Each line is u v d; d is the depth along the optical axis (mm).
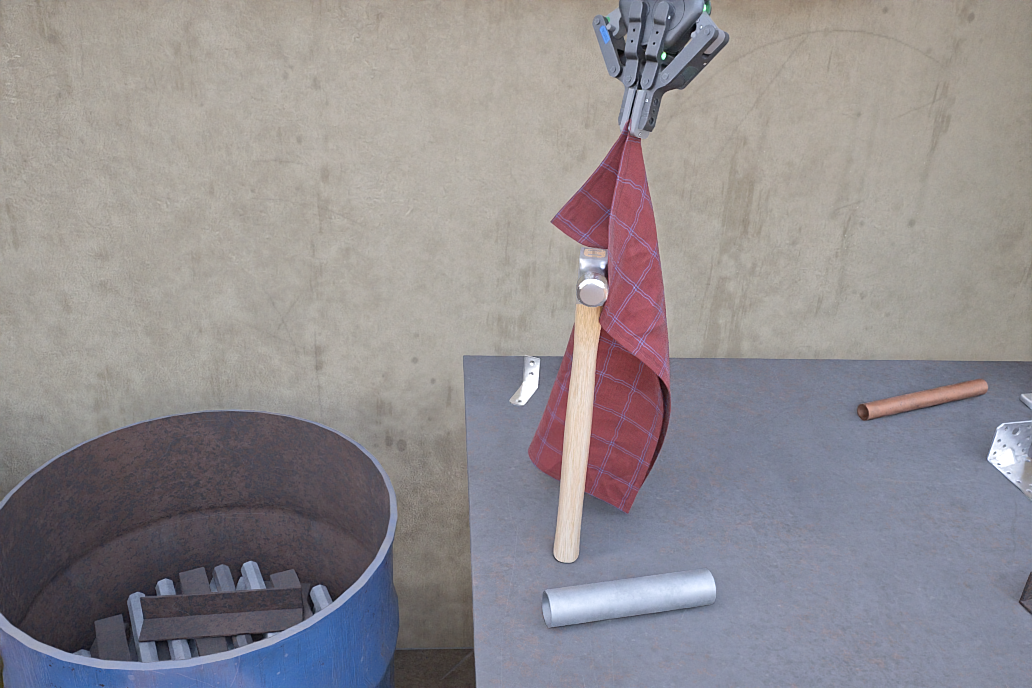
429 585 1626
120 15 1167
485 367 1312
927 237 1377
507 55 1219
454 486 1531
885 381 1331
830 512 1070
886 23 1230
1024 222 1376
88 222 1288
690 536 1022
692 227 1347
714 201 1330
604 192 860
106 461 1251
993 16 1235
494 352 1421
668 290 1391
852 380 1329
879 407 1233
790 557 1001
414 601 1640
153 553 1358
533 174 1295
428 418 1468
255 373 1412
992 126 1304
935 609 944
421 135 1261
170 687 934
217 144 1249
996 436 1156
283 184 1280
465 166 1284
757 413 1243
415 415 1464
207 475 1340
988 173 1336
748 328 1429
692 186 1318
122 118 1226
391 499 1149
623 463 985
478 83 1233
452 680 1632
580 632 895
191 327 1370
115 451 1256
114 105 1217
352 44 1201
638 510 1057
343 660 1046
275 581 1333
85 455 1224
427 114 1248
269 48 1197
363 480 1252
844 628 916
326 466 1302
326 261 1336
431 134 1261
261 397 1432
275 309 1365
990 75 1271
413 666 1654
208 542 1392
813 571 984
